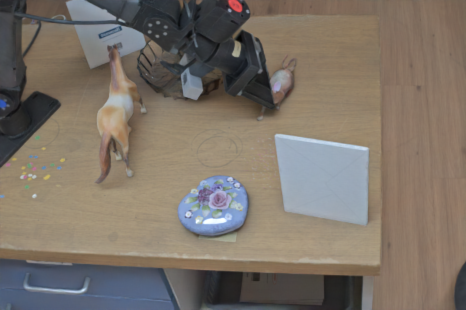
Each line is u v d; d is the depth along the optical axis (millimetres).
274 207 1168
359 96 1301
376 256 1084
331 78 1340
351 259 1086
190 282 1432
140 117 1339
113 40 1421
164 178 1237
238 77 1172
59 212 1218
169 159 1263
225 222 1120
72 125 1350
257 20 1476
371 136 1237
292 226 1139
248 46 1186
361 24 1428
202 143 1277
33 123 1353
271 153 1241
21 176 1283
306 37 1423
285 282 1524
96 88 1407
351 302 1417
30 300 1384
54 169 1284
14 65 1198
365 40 1396
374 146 1222
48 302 1379
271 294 1510
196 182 1222
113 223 1189
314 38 1418
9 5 1065
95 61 1438
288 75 1296
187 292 1408
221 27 1098
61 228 1196
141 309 1344
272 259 1105
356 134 1244
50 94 1415
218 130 1292
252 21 1476
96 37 1398
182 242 1147
